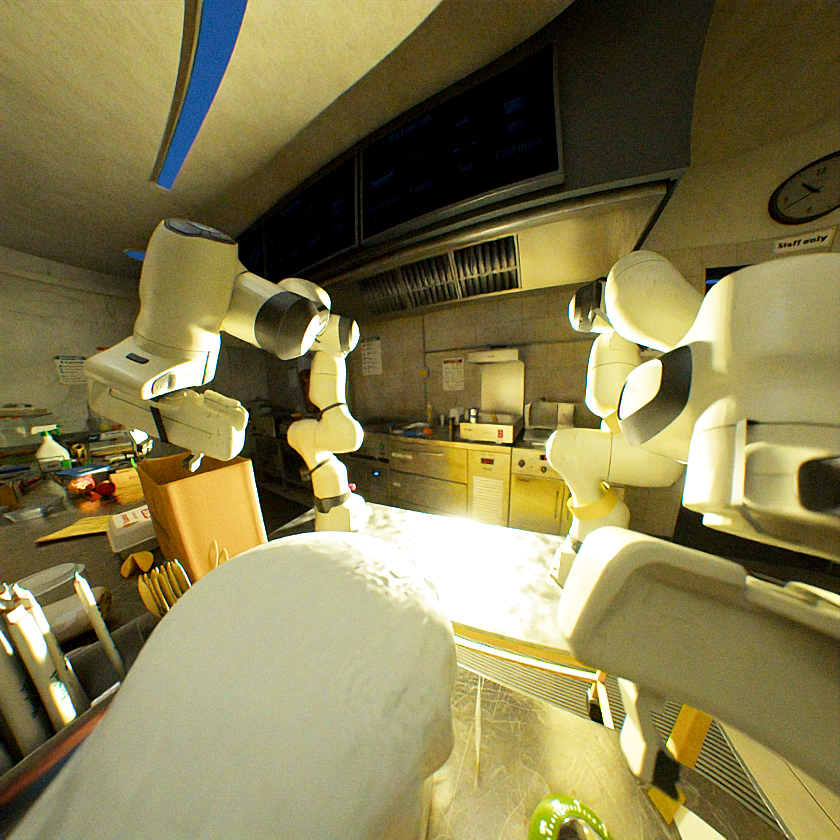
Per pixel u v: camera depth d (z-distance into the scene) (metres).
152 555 0.442
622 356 0.465
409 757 0.086
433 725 0.103
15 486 0.808
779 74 0.812
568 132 0.721
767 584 0.093
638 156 0.645
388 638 0.125
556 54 0.642
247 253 1.716
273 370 3.675
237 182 1.290
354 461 2.029
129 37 0.686
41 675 0.159
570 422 1.685
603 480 0.456
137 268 2.009
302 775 0.070
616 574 0.104
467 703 0.247
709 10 0.525
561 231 1.360
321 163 1.260
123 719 0.077
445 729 0.110
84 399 1.938
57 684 0.165
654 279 0.278
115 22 0.667
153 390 0.200
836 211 0.969
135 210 1.322
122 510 0.649
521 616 0.458
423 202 0.976
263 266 1.622
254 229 1.631
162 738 0.072
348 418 0.721
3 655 0.149
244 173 1.233
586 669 0.897
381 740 0.085
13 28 0.708
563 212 0.837
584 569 0.126
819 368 0.088
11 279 1.573
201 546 0.386
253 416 2.889
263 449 3.816
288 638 0.110
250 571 0.153
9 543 0.476
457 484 1.587
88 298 1.896
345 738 0.082
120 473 0.819
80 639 0.279
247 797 0.064
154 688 0.083
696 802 0.162
